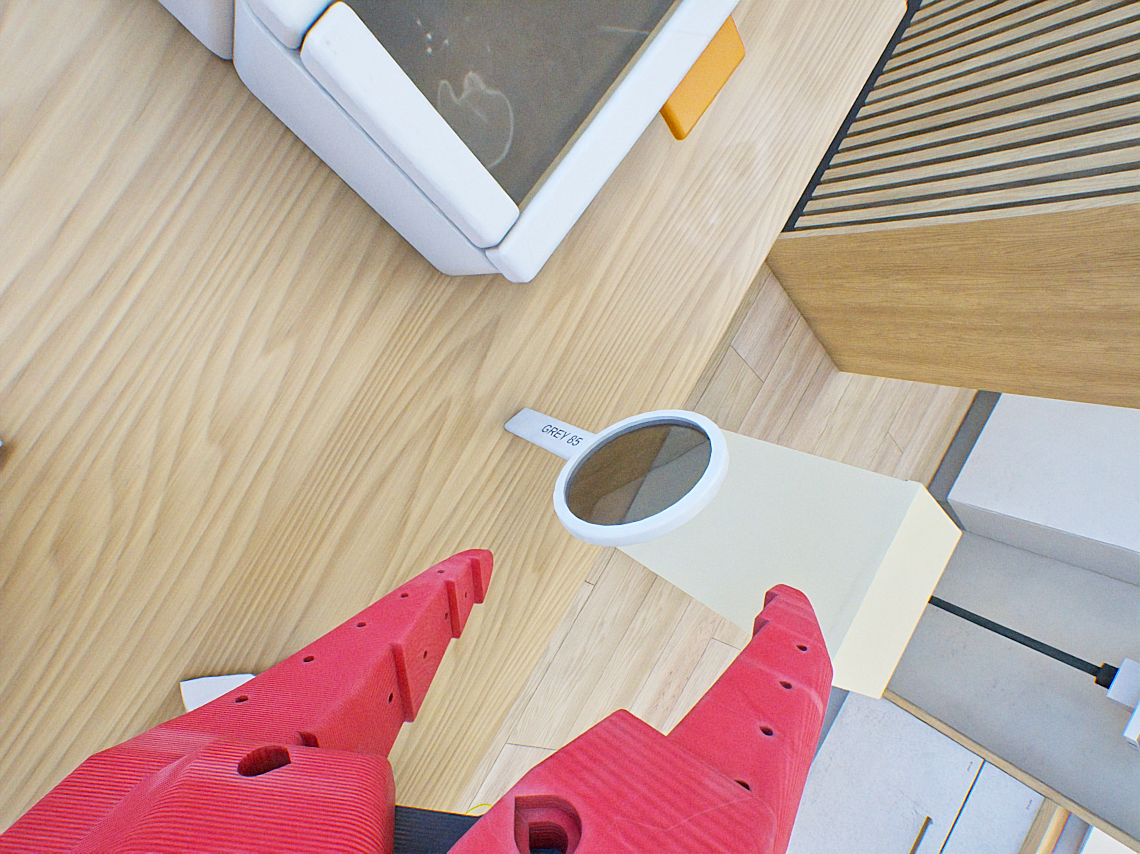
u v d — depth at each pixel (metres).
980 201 0.953
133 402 0.158
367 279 0.185
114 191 0.145
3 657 0.158
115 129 0.142
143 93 0.143
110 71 0.139
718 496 1.162
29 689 0.163
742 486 1.128
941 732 1.965
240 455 0.178
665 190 0.245
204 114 0.151
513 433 0.234
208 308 0.162
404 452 0.209
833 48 0.282
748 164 0.270
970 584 2.406
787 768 0.061
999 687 2.190
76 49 0.135
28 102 0.133
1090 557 2.031
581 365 0.245
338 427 0.193
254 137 0.158
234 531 0.183
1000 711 2.158
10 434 0.146
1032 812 1.723
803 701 0.071
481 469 0.230
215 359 0.167
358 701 0.073
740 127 0.261
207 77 0.149
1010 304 1.075
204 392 0.167
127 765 0.055
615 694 1.510
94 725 0.175
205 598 0.183
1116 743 1.927
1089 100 0.903
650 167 0.238
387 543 0.215
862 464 1.966
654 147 0.236
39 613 0.160
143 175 0.147
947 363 1.367
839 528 0.946
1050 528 1.980
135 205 0.148
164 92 0.145
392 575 0.220
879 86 1.274
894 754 2.016
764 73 0.260
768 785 0.058
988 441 2.231
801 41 0.268
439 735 0.255
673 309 0.267
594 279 0.237
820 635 0.085
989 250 0.982
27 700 0.164
